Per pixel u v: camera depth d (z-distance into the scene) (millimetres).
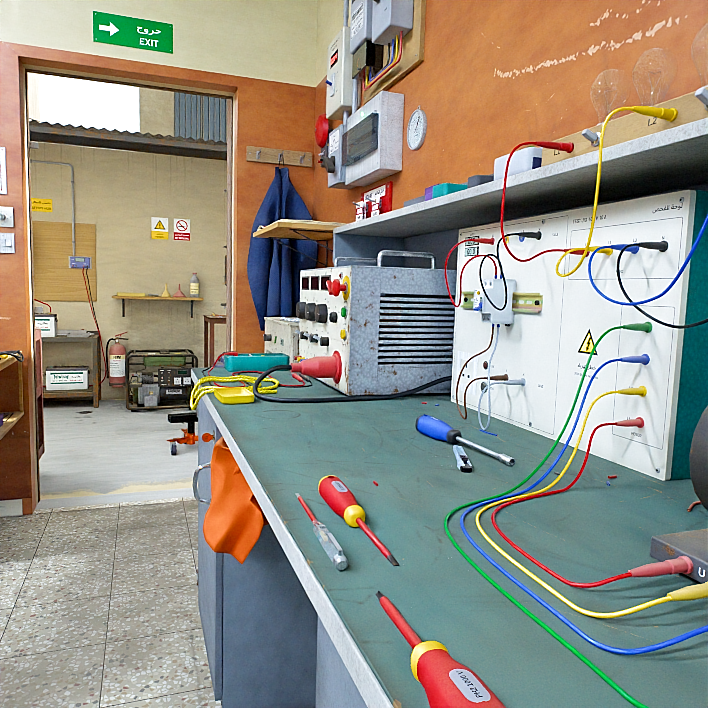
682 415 809
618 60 1114
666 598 460
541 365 1059
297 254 3025
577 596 492
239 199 2971
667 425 806
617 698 368
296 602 1502
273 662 1500
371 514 660
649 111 710
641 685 381
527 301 1096
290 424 1088
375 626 439
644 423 843
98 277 5541
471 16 1606
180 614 1996
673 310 795
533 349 1081
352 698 491
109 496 3085
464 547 581
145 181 5581
